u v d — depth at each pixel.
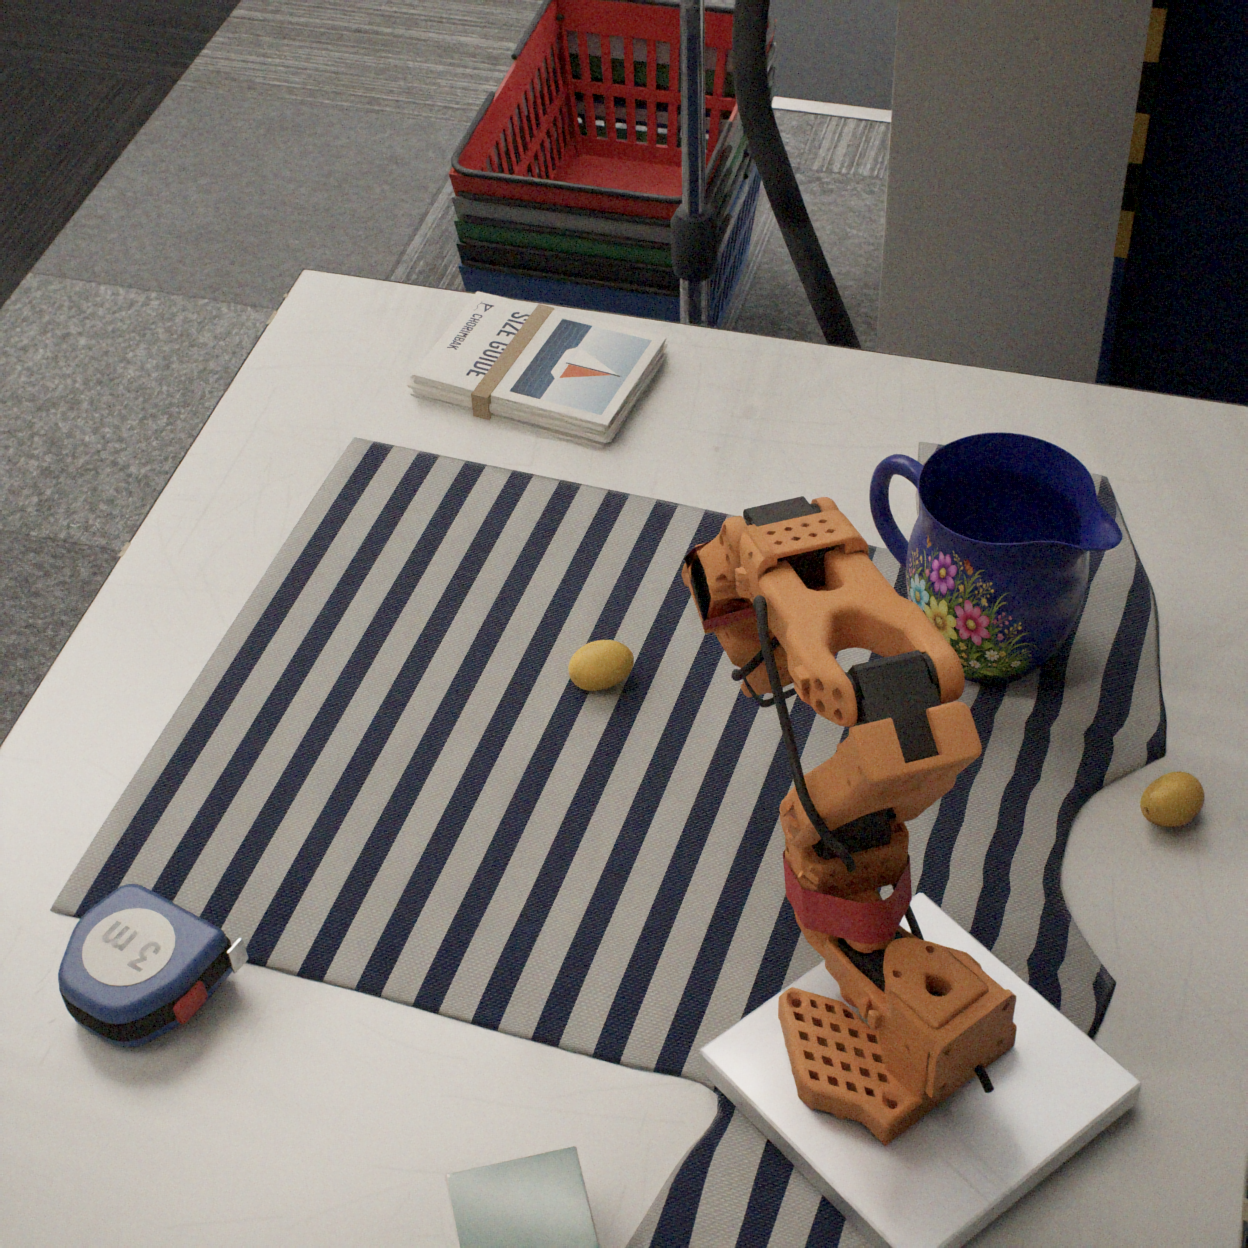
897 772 0.871
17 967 1.122
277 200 3.199
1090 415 1.407
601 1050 1.074
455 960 1.114
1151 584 1.295
